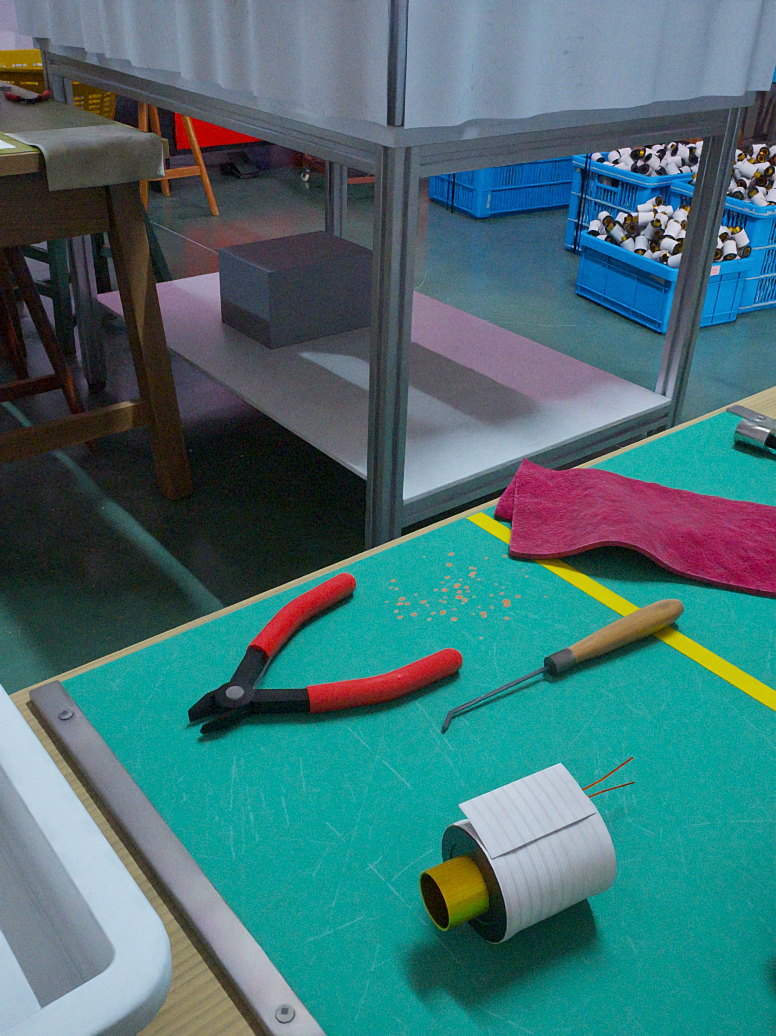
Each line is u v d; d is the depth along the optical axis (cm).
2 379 258.8
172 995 31.9
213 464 222.3
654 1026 31.2
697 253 189.0
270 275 211.5
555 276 352.1
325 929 33.9
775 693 45.2
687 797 39.6
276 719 42.7
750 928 34.5
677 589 52.2
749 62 164.9
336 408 194.8
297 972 32.4
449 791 39.5
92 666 45.7
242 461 224.0
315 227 397.9
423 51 125.6
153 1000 27.5
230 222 400.2
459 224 409.4
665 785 40.1
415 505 167.4
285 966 32.6
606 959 33.2
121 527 198.2
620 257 309.5
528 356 222.0
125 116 440.9
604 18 142.2
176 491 207.7
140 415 197.4
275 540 195.9
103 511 203.3
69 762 40.5
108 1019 26.5
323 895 35.0
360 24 128.0
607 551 55.2
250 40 149.1
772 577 52.6
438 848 37.0
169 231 385.7
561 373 214.1
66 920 32.5
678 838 37.8
